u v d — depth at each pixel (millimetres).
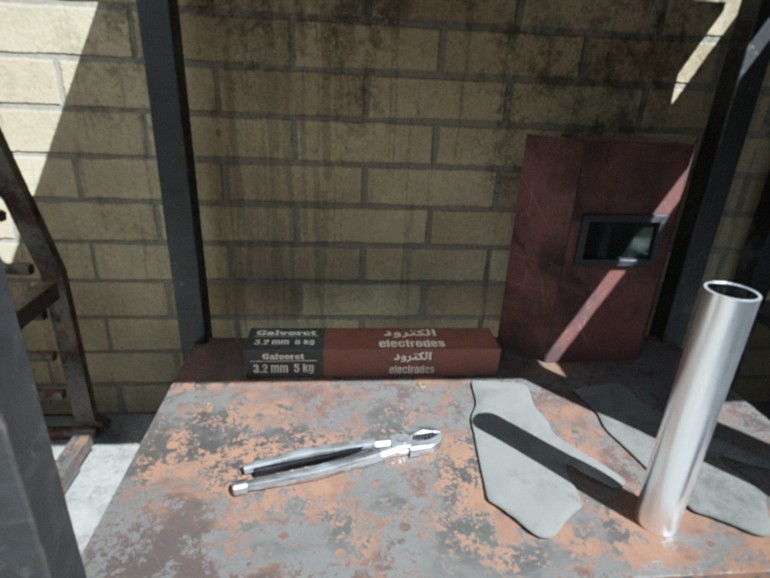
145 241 823
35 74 716
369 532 478
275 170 797
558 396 696
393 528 483
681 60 784
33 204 671
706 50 782
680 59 784
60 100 732
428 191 831
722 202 767
